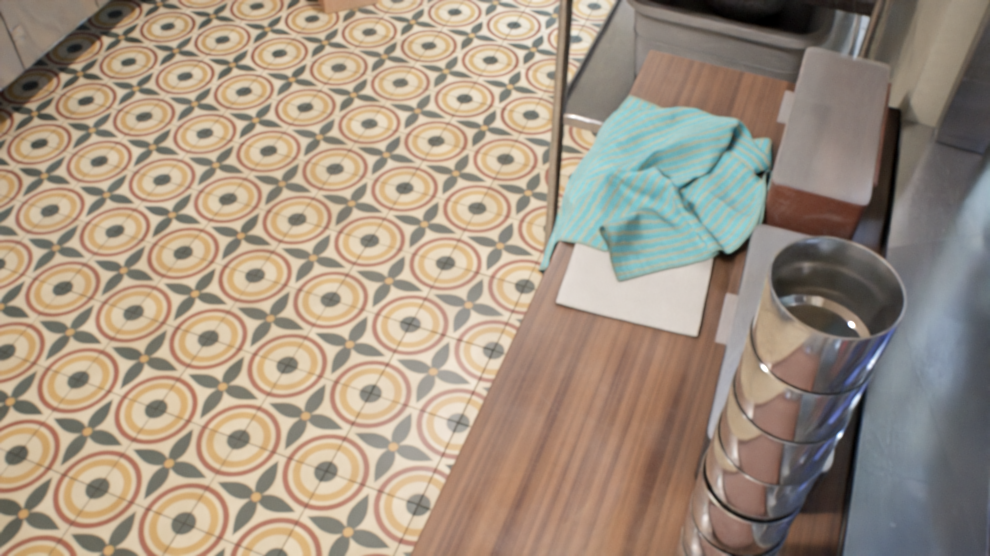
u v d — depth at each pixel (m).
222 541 1.707
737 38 1.585
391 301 2.101
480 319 2.071
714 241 0.989
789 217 1.010
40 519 1.726
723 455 0.586
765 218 1.024
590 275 0.986
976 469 0.828
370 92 2.611
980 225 1.039
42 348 1.993
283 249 2.202
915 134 1.144
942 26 1.064
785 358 0.490
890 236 1.024
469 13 2.888
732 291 0.981
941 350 0.918
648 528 0.799
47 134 2.470
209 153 2.428
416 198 2.326
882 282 0.502
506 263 2.185
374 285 2.132
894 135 1.161
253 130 2.493
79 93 2.591
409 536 1.723
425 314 2.078
